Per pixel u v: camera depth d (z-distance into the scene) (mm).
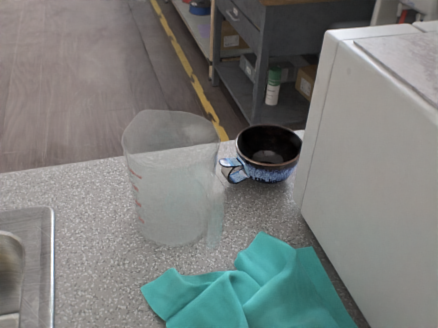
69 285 525
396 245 411
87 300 510
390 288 430
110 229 598
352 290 503
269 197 657
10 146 2227
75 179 677
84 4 3892
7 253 607
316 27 1928
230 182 657
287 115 2242
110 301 510
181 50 3190
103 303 507
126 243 579
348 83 449
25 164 2118
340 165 488
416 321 398
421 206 369
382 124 404
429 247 367
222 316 466
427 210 363
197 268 551
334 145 494
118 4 3918
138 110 2532
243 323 450
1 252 606
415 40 454
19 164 2116
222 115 2516
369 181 438
